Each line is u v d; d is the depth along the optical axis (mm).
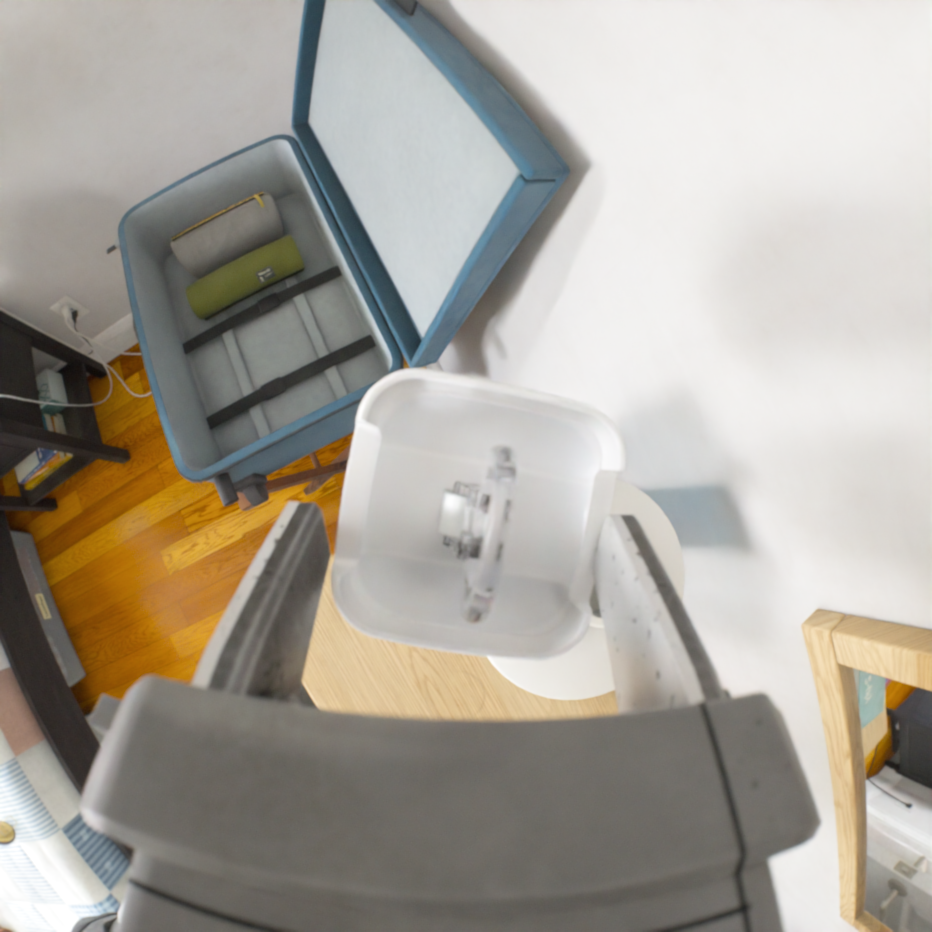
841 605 227
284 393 718
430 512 121
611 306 353
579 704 501
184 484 1170
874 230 122
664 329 304
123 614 1097
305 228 754
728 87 145
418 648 487
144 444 1165
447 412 117
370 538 116
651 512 282
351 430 716
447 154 350
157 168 689
